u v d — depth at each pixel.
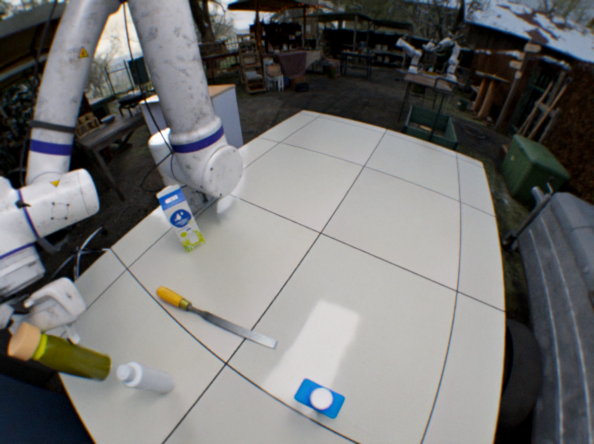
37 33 1.621
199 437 0.330
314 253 0.672
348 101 3.979
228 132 1.816
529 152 1.607
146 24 0.297
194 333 0.501
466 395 0.349
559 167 1.397
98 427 0.305
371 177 0.940
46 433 0.435
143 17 0.286
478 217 0.750
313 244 0.696
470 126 3.430
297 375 0.433
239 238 0.721
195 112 0.472
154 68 0.371
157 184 2.190
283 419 0.365
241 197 0.866
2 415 0.323
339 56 9.462
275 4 4.460
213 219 0.786
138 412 0.349
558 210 0.626
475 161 1.076
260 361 0.457
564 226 0.571
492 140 3.033
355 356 0.456
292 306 0.556
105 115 2.490
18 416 0.381
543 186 1.564
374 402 0.377
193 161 0.548
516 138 1.893
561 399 0.324
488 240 0.665
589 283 0.385
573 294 0.454
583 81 1.225
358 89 4.781
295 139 1.208
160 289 0.547
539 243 0.736
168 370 0.429
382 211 0.789
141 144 3.013
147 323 0.511
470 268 0.592
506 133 3.219
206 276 0.622
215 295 0.579
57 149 0.327
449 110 4.067
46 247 0.963
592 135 1.266
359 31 8.513
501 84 3.760
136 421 0.334
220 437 0.334
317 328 0.512
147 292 0.578
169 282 0.605
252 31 4.081
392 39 8.062
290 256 0.667
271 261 0.656
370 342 0.476
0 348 0.543
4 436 0.272
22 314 0.218
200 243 0.693
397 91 4.905
